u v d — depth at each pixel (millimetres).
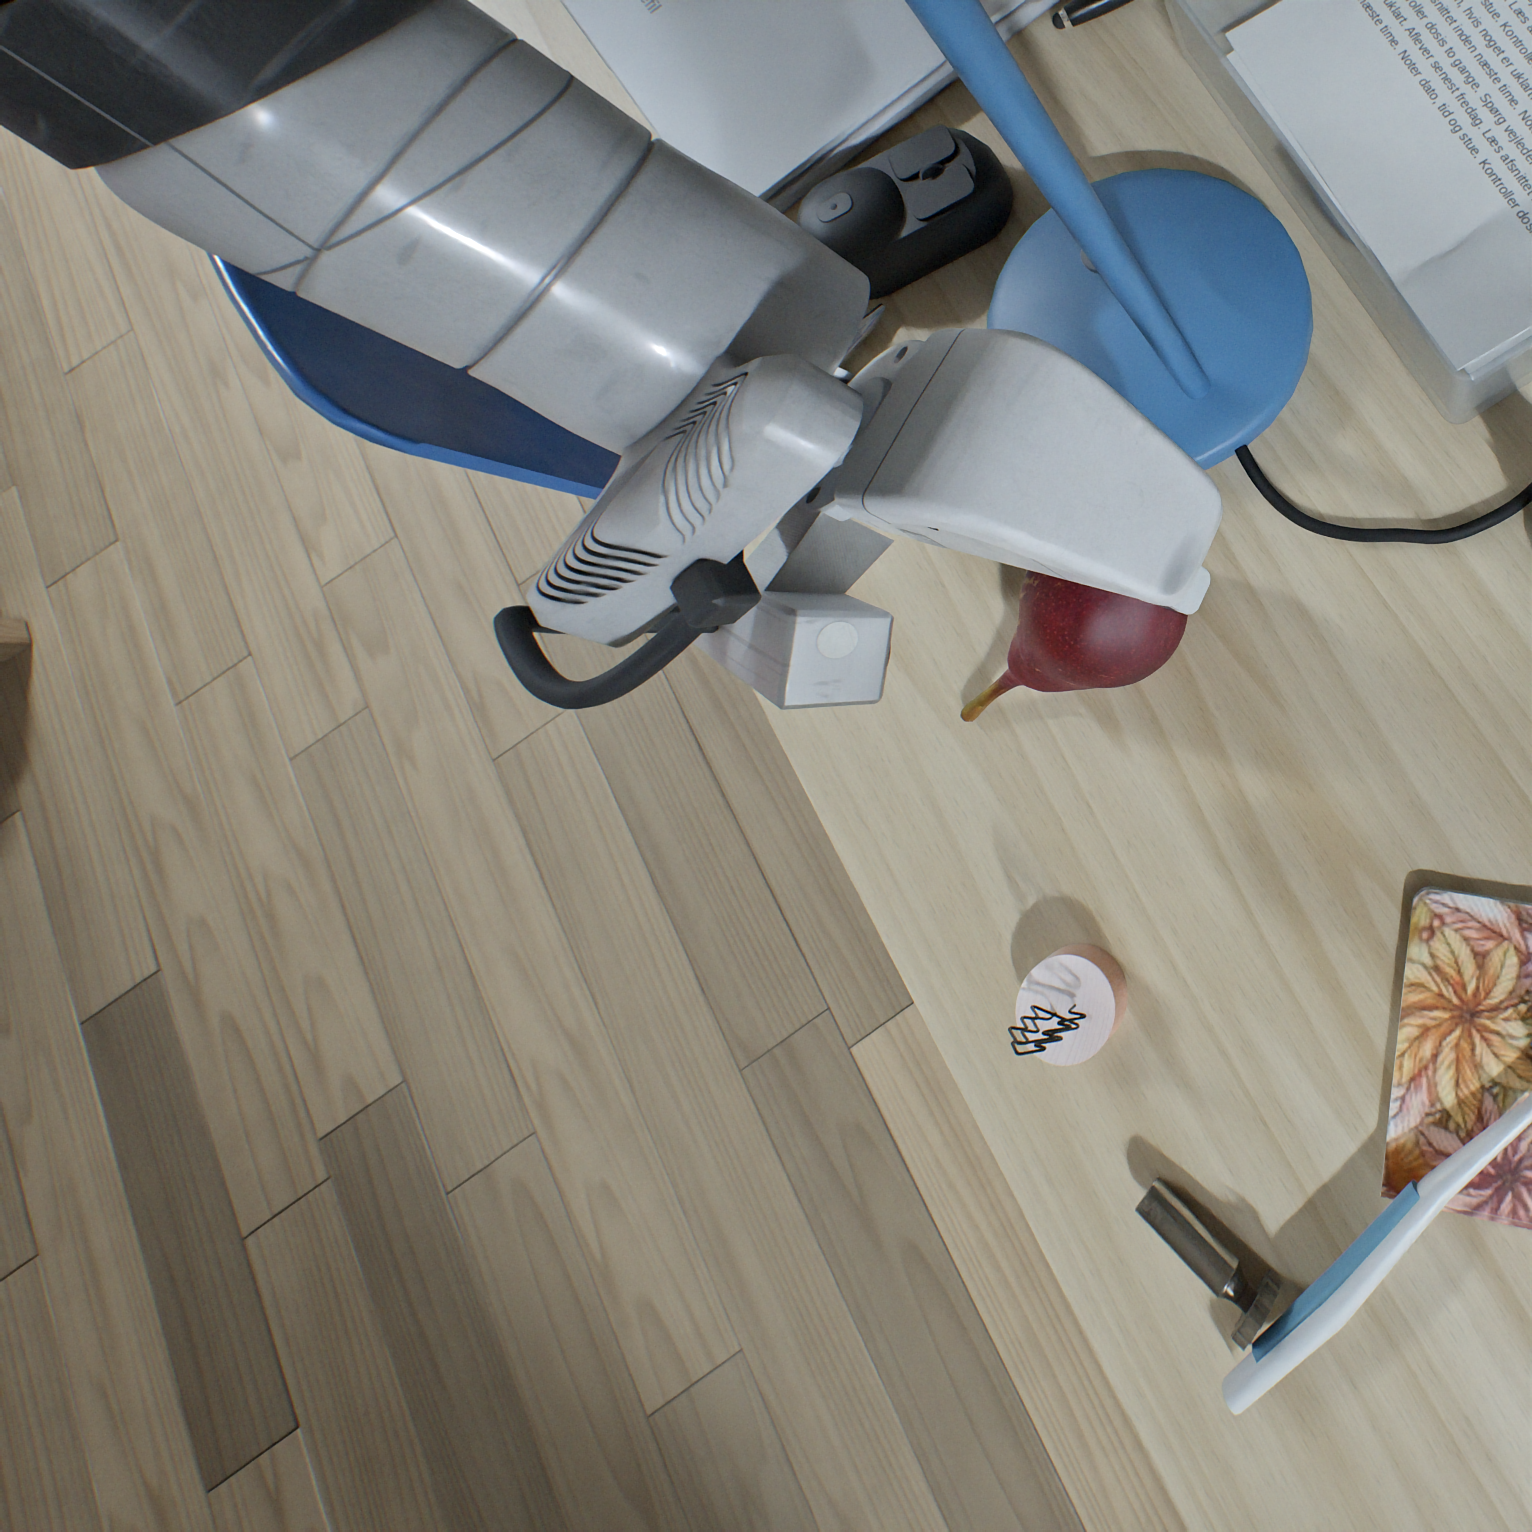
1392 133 377
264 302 389
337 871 1172
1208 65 404
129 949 1183
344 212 148
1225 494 361
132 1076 1147
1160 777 341
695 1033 1075
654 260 176
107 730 1256
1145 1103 318
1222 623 351
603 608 178
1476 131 372
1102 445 197
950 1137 1018
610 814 1144
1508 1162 297
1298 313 353
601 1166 1056
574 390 180
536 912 1129
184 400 1359
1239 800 336
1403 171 372
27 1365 1087
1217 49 405
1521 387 356
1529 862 320
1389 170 373
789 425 162
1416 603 343
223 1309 1073
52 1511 1049
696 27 421
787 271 197
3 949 1205
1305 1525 287
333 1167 1093
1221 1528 290
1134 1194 313
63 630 1299
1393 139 376
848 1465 963
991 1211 997
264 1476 1029
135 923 1190
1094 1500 930
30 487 1359
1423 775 330
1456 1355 292
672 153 188
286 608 1263
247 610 1269
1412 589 345
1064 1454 941
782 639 199
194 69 129
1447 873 322
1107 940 331
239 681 1247
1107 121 404
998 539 186
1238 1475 292
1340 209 374
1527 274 357
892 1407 970
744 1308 1006
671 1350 1006
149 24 124
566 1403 1008
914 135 382
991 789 348
